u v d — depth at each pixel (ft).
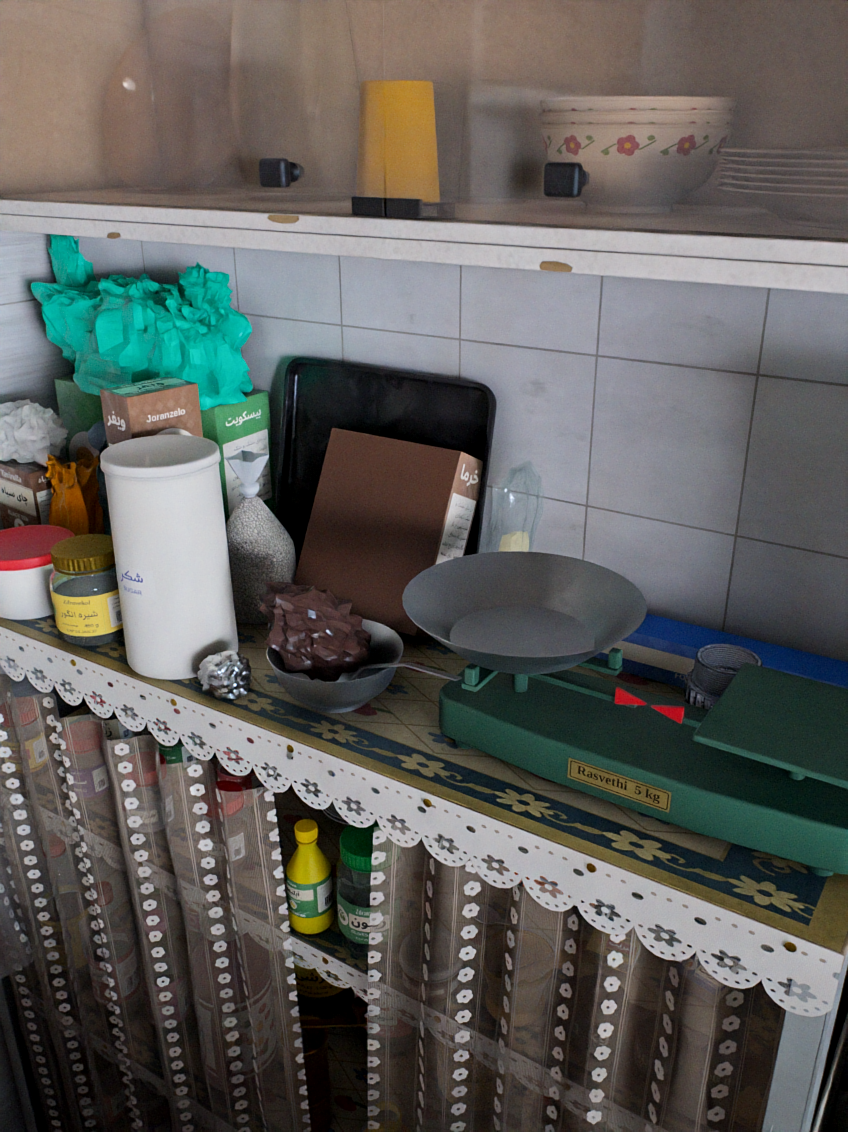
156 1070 4.673
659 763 2.650
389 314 3.743
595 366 3.363
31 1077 5.398
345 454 3.708
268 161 2.550
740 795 2.522
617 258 2.218
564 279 3.316
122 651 3.583
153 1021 4.728
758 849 2.525
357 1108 4.489
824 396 2.995
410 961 3.312
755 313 3.020
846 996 3.392
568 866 2.613
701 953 2.473
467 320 3.570
